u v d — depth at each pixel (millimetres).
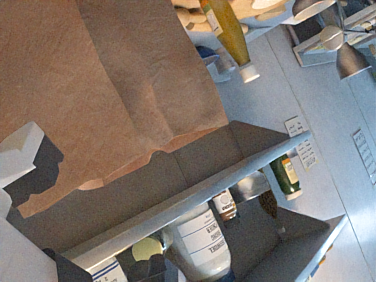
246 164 1286
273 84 2286
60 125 440
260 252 1647
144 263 162
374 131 3513
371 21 2688
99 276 884
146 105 412
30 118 469
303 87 2602
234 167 1440
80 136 422
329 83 3027
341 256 2175
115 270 922
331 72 3168
